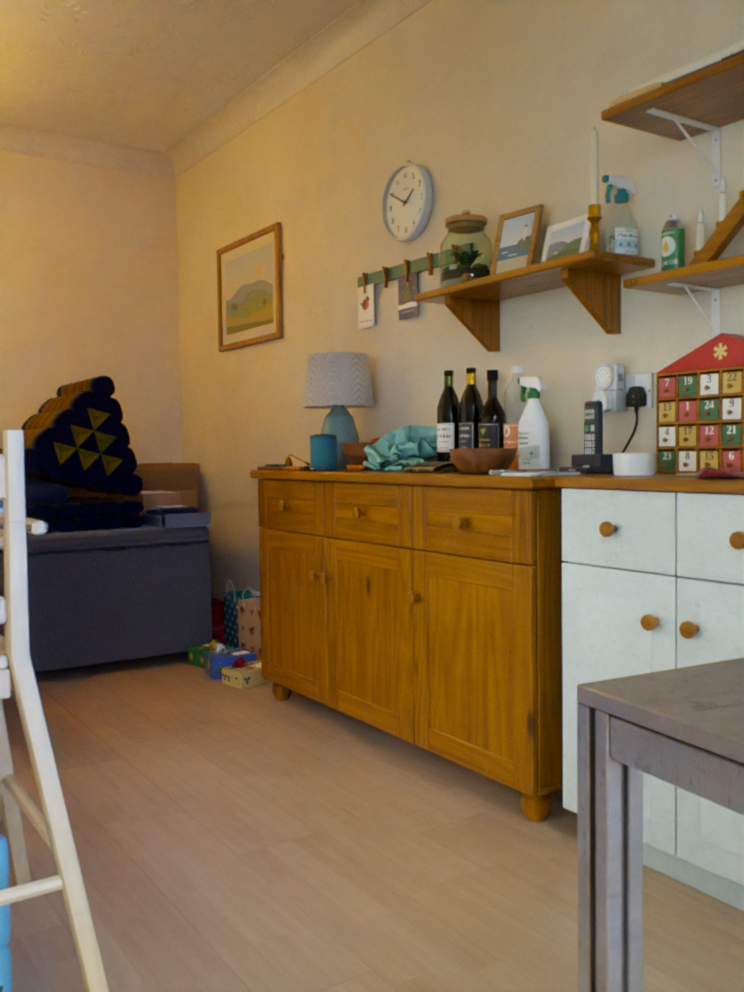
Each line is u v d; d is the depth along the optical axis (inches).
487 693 85.43
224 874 73.25
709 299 82.53
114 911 67.58
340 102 133.37
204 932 64.45
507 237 99.02
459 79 110.66
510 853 76.33
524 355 102.96
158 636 144.46
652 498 69.34
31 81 146.58
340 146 133.82
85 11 123.64
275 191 151.20
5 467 53.25
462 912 66.73
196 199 178.68
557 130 97.43
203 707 121.28
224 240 168.57
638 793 30.42
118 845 78.95
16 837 69.40
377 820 83.51
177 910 67.60
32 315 172.62
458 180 111.53
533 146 100.53
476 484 84.12
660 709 27.92
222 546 174.44
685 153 84.09
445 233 114.03
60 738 108.90
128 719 116.29
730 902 67.19
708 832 66.17
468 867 73.88
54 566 135.50
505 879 71.74
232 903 68.53
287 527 117.10
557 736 81.95
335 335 136.96
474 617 86.62
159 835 80.90
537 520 79.85
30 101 154.87
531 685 80.16
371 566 101.27
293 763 99.05
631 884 30.42
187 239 183.20
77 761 100.67
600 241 93.01
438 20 113.63
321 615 110.61
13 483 53.20
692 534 66.44
